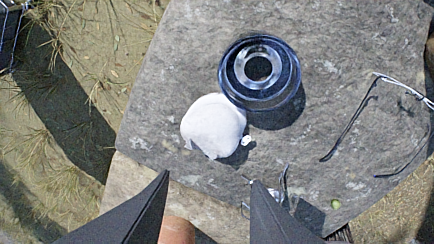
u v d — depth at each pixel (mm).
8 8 653
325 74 215
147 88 244
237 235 387
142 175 330
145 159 303
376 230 1553
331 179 291
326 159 272
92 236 50
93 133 1238
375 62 200
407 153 255
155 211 83
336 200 304
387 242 1683
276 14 190
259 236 86
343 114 236
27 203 1920
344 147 260
